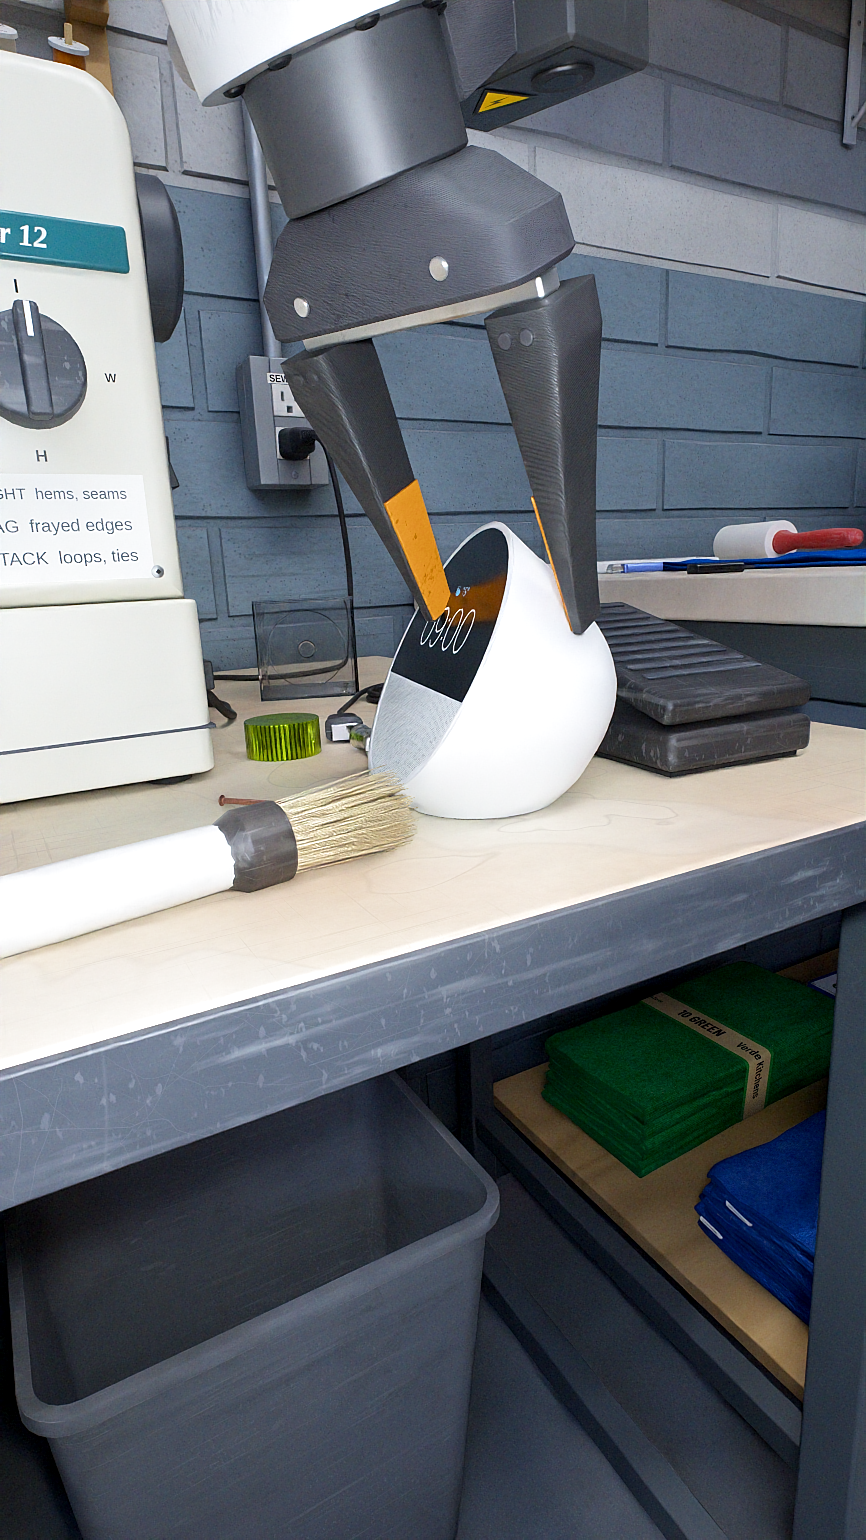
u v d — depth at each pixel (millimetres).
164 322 410
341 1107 855
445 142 211
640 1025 1085
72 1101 172
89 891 218
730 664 392
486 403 966
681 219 1049
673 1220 879
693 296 1080
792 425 1212
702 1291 793
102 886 220
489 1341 961
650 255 1037
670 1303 804
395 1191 842
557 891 241
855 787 332
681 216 1048
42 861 290
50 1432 507
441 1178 748
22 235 332
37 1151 171
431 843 289
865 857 293
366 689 632
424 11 199
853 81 1130
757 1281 797
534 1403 888
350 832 272
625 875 251
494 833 297
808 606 514
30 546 357
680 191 1040
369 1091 861
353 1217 877
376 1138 865
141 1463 552
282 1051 194
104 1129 177
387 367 900
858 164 1176
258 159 777
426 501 951
